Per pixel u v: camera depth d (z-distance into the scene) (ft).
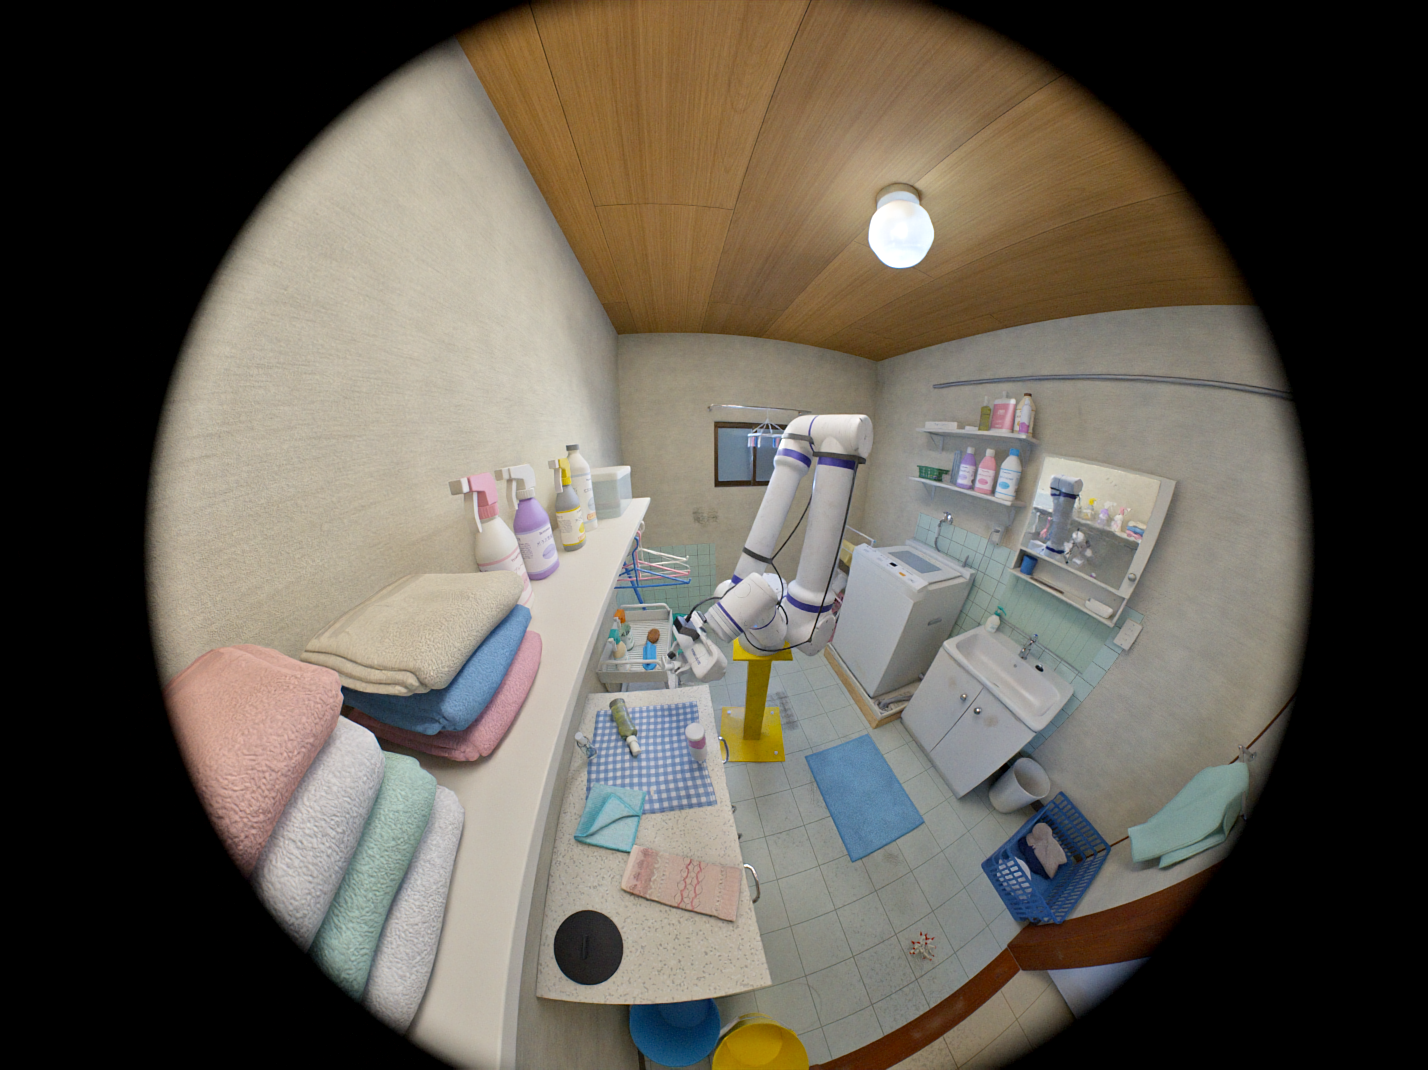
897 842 2.396
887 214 1.113
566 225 1.452
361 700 0.309
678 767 1.913
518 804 0.381
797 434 2.311
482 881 0.206
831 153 0.822
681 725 2.325
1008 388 2.829
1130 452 1.301
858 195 1.190
